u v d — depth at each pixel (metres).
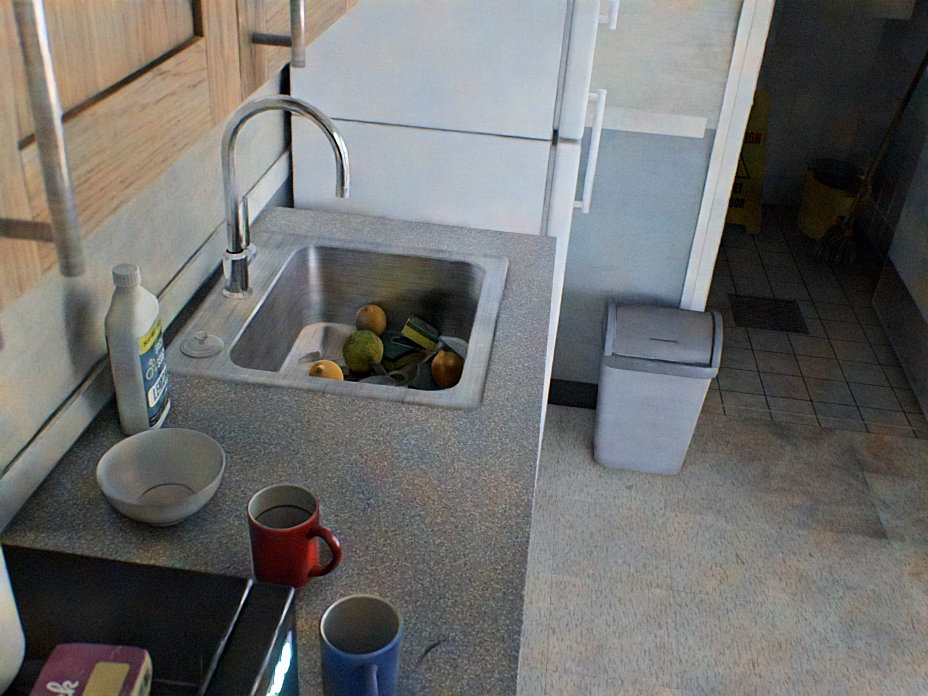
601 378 2.639
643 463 2.719
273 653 0.628
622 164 2.580
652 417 2.621
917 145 3.886
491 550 1.124
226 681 0.597
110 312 1.183
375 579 1.072
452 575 1.084
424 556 1.108
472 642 1.001
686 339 2.519
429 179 2.006
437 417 1.353
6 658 0.574
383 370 1.615
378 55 1.884
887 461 2.858
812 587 2.375
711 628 2.237
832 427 2.998
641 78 2.455
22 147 0.465
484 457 1.279
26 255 0.476
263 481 1.208
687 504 2.626
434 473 1.243
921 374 3.140
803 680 2.120
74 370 1.228
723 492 2.682
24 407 1.116
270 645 0.624
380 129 1.963
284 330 1.755
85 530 1.112
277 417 1.330
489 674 0.967
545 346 1.545
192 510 1.092
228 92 0.738
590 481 2.688
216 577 0.670
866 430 2.995
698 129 2.492
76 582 0.658
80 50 0.521
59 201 0.425
